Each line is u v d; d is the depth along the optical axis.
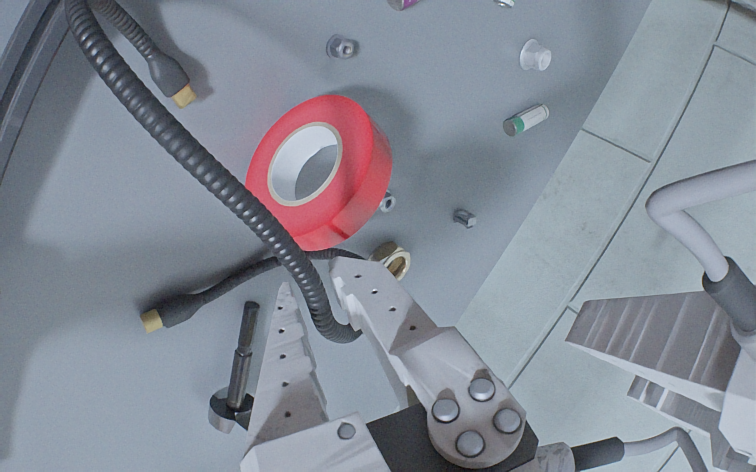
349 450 0.101
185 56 0.186
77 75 0.157
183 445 0.314
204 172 0.111
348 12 0.229
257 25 0.201
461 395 0.105
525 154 0.431
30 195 0.166
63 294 0.198
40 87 0.148
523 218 0.500
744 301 0.062
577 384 0.501
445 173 0.360
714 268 0.061
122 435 0.267
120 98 0.099
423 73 0.289
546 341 0.534
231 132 0.222
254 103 0.222
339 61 0.242
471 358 0.112
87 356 0.223
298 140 0.228
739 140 0.459
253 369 0.325
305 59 0.228
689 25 0.520
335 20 0.227
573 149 0.576
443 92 0.310
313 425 0.113
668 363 0.092
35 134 0.156
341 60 0.243
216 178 0.113
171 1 0.169
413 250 0.384
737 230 0.442
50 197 0.173
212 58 0.195
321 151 0.267
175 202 0.220
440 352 0.115
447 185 0.370
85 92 0.164
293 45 0.219
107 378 0.239
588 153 0.564
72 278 0.198
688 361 0.086
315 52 0.230
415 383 0.109
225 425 0.289
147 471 0.300
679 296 0.100
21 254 0.173
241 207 0.119
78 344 0.216
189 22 0.179
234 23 0.193
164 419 0.287
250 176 0.230
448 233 0.408
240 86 0.212
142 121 0.102
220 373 0.303
